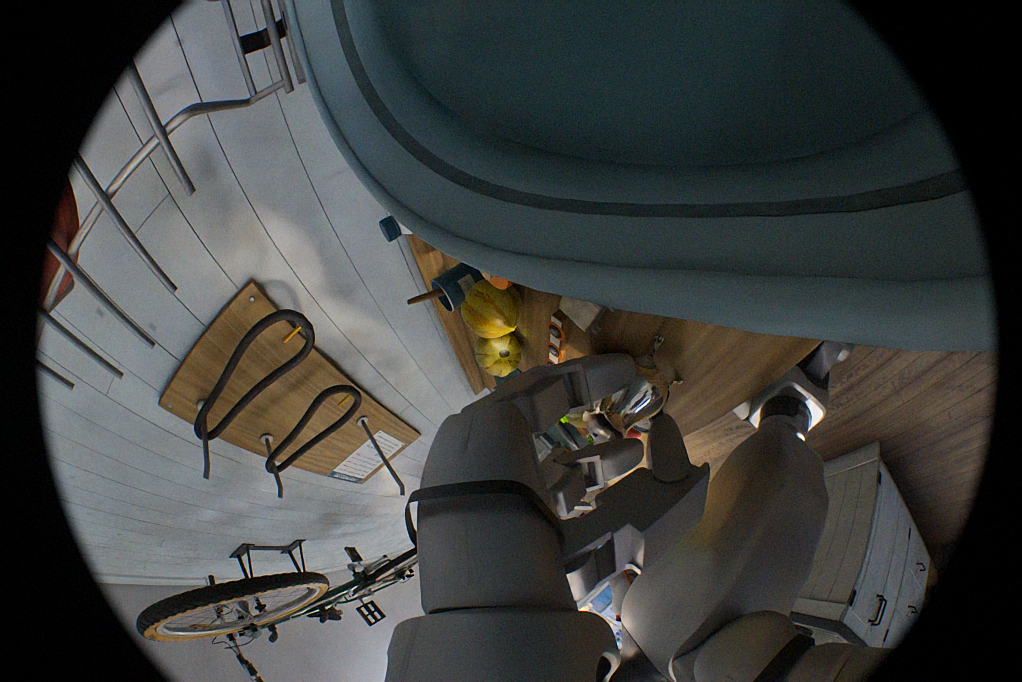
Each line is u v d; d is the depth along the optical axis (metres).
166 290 0.134
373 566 0.846
